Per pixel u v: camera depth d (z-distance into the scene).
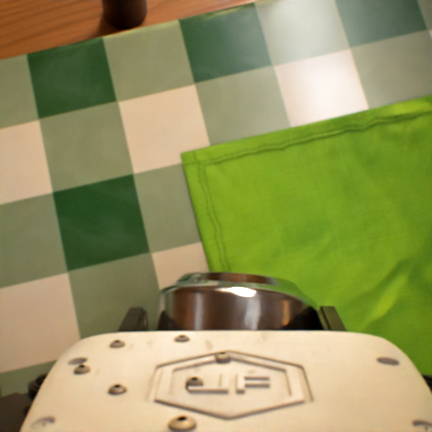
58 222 0.329
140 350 0.189
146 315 0.271
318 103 0.338
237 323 0.248
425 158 0.328
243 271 0.319
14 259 0.326
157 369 0.176
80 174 0.335
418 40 0.343
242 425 0.141
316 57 0.343
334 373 0.168
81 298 0.320
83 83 0.346
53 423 0.150
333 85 0.339
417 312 0.311
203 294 0.253
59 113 0.343
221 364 0.178
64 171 0.335
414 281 0.314
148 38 0.350
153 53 0.348
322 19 0.348
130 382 0.167
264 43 0.346
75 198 0.332
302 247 0.320
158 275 0.321
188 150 0.335
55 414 0.155
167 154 0.335
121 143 0.337
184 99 0.341
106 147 0.337
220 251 0.322
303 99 0.338
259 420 0.143
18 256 0.326
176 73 0.345
